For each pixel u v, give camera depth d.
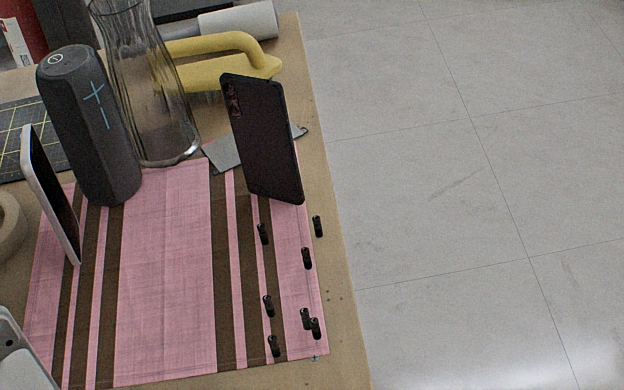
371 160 2.081
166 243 0.824
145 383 0.701
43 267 0.823
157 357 0.719
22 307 0.786
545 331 1.621
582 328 1.611
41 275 0.815
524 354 1.589
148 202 0.874
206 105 0.991
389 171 2.042
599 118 2.080
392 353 1.641
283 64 1.033
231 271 0.784
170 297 0.770
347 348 0.700
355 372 0.681
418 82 2.297
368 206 1.961
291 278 0.767
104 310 0.769
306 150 0.902
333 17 2.619
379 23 2.555
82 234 0.852
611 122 2.062
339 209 1.968
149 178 0.903
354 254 1.855
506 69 2.289
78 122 0.784
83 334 0.750
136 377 0.705
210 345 0.722
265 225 0.824
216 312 0.749
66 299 0.785
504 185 1.948
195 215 0.849
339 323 0.722
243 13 1.047
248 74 0.964
